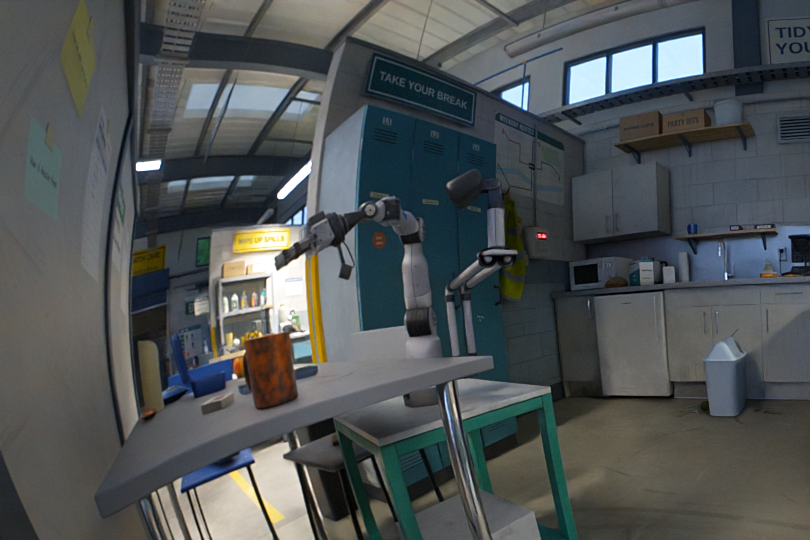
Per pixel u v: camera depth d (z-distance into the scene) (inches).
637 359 124.76
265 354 12.17
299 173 101.48
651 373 124.78
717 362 104.86
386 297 54.00
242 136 87.40
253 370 11.69
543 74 138.21
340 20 69.95
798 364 117.32
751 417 106.42
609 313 123.53
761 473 72.93
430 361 26.12
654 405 121.46
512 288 103.22
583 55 134.01
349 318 49.95
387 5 79.73
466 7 104.81
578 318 127.70
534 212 115.33
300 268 139.39
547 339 125.69
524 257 109.40
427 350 33.53
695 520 57.68
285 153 140.97
